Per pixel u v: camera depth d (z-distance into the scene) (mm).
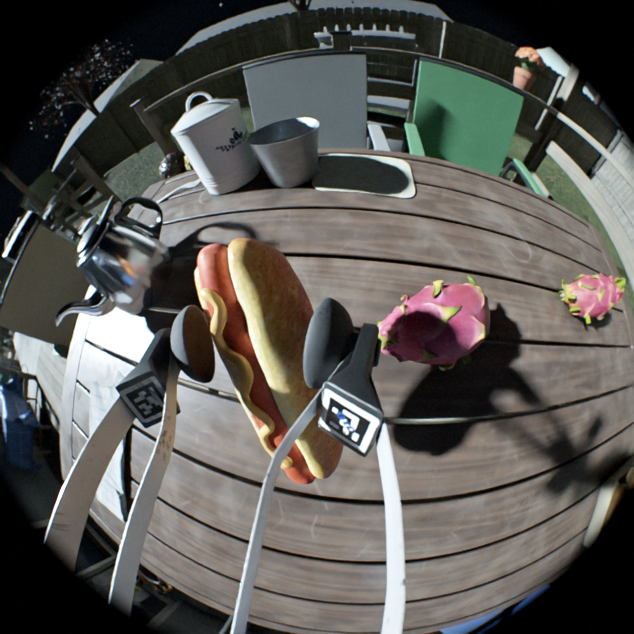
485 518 114
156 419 61
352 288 230
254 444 181
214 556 124
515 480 124
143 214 365
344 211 274
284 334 83
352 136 652
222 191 318
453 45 978
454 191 278
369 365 60
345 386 53
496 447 147
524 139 1864
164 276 259
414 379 189
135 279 213
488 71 1129
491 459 143
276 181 297
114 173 3093
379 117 1195
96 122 1827
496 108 371
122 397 51
